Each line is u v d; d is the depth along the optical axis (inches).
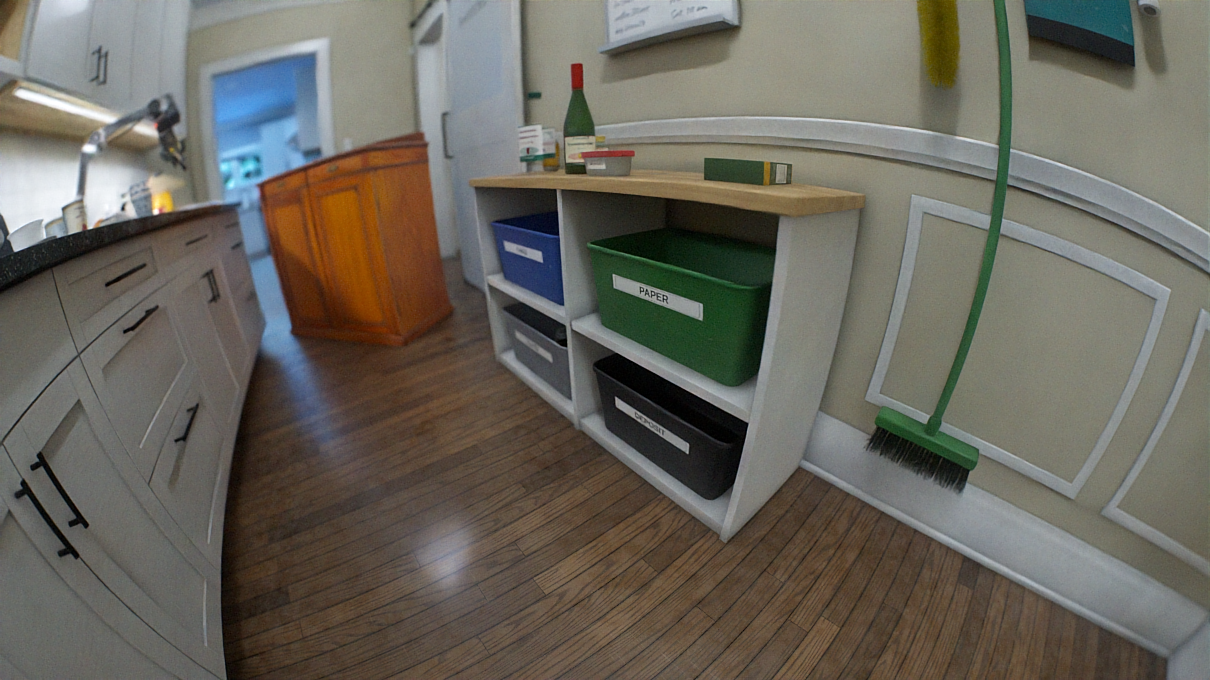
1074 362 15.75
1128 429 11.12
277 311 96.99
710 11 31.15
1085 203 12.30
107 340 13.97
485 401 55.09
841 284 29.57
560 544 33.64
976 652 15.86
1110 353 12.68
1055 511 17.29
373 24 91.84
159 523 14.85
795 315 24.23
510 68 58.31
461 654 23.09
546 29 51.80
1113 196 9.90
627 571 30.82
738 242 37.93
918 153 22.53
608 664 22.99
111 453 11.75
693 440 33.95
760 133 33.24
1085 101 9.36
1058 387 17.22
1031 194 16.18
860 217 29.02
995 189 17.10
